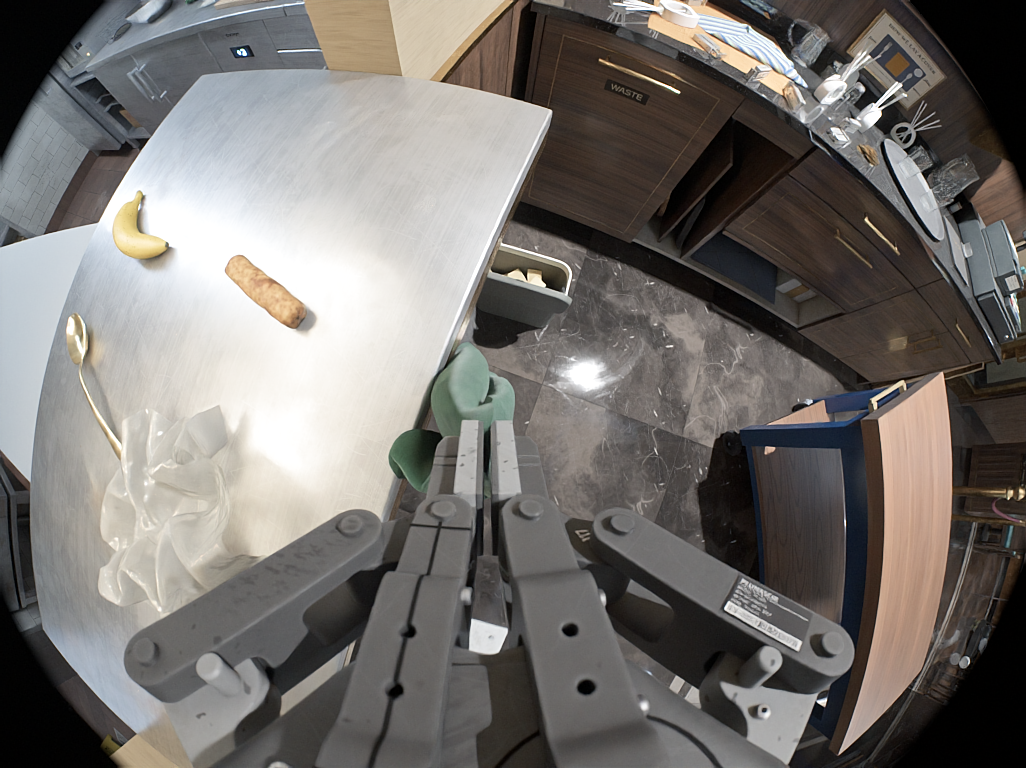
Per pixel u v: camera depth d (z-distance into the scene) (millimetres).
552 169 1053
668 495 1264
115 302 276
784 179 686
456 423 127
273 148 315
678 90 606
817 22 456
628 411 1298
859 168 500
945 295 590
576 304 1341
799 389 1371
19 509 680
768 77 511
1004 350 823
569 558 60
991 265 430
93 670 185
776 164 704
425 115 330
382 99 331
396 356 292
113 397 262
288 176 310
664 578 54
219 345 282
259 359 283
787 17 501
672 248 1289
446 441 105
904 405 575
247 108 323
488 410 111
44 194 948
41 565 200
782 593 1016
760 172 786
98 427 254
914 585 511
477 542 84
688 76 559
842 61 513
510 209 343
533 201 1261
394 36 282
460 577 55
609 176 991
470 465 88
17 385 339
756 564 1244
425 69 382
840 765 537
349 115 326
